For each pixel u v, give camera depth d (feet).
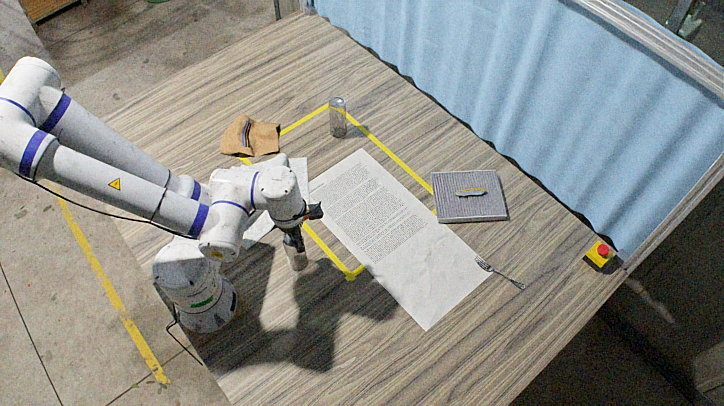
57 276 8.573
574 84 4.701
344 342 4.932
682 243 5.810
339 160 6.168
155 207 3.683
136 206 3.641
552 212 5.727
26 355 7.755
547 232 5.583
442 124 6.475
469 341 4.917
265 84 6.919
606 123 4.645
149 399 7.420
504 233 5.584
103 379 7.575
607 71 4.321
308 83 6.915
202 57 11.693
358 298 5.186
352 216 5.725
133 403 7.380
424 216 5.715
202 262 4.321
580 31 4.292
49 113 3.547
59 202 9.455
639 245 5.156
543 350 4.846
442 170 6.070
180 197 3.814
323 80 6.944
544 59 4.858
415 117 6.545
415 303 5.145
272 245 5.534
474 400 4.600
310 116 6.571
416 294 5.199
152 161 4.274
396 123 6.490
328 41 7.409
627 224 5.167
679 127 3.977
